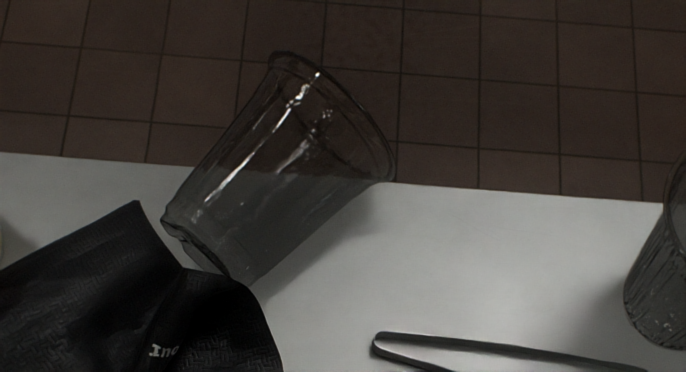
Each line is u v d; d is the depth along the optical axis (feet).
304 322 1.682
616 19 5.621
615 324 1.710
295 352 1.662
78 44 5.372
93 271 1.575
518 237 1.762
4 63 5.304
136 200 1.700
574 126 5.347
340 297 1.702
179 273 1.510
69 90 5.264
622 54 5.536
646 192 5.222
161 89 5.296
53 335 1.501
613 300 1.727
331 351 1.666
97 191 1.751
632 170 5.266
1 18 5.407
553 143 5.301
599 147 5.307
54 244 1.607
